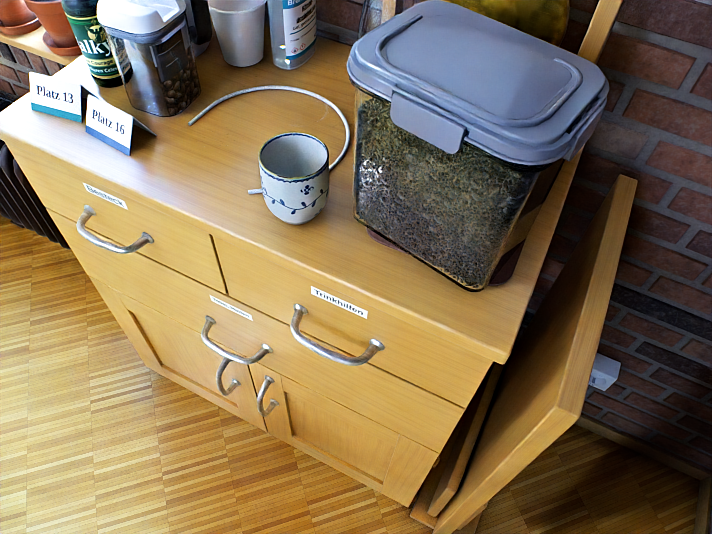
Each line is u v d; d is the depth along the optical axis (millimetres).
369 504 1239
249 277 683
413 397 720
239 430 1331
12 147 735
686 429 1184
